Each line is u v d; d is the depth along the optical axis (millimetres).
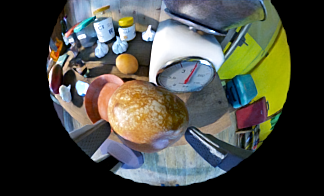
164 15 291
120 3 207
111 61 214
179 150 557
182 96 189
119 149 304
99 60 205
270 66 461
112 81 167
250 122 479
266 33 273
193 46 103
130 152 323
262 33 304
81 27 133
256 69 818
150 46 286
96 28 181
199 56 103
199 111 168
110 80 165
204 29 76
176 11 78
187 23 79
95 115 101
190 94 195
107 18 185
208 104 182
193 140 52
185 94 193
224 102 189
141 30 341
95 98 127
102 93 143
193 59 100
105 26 199
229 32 163
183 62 103
